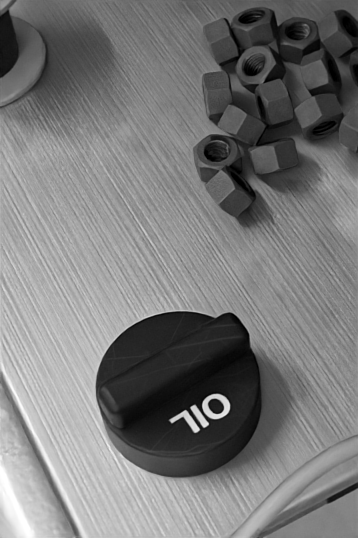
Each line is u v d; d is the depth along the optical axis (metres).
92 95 0.490
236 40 0.484
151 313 0.425
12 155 0.475
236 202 0.433
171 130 0.475
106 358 0.394
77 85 0.494
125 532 0.377
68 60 0.503
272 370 0.407
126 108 0.484
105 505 0.383
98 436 0.398
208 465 0.381
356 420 0.393
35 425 0.402
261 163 0.442
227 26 0.478
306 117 0.451
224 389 0.383
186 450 0.372
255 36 0.477
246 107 0.479
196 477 0.386
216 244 0.440
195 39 0.504
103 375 0.390
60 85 0.495
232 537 0.366
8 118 0.487
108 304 0.428
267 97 0.456
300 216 0.444
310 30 0.485
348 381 0.401
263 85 0.460
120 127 0.478
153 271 0.435
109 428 0.380
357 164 0.456
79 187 0.462
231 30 0.482
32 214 0.456
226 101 0.464
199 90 0.486
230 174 0.434
